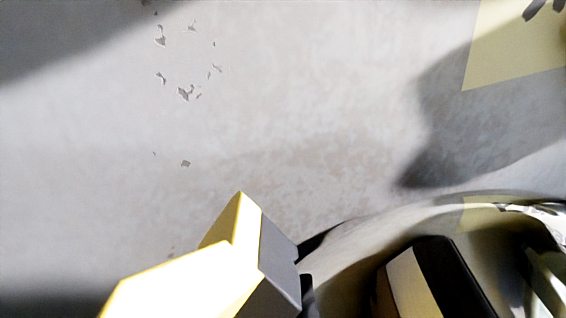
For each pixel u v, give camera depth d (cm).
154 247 10.9
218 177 10.2
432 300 5.4
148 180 9.8
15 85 8.0
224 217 6.4
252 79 9.0
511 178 12.9
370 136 10.7
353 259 6.2
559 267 5.6
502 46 10.2
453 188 12.6
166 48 8.3
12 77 8.0
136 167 9.5
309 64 9.2
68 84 8.2
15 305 10.7
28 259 10.1
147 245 10.8
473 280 5.4
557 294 5.2
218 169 10.1
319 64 9.3
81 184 9.4
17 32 7.6
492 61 10.4
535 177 13.1
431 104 10.7
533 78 11.0
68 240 10.1
